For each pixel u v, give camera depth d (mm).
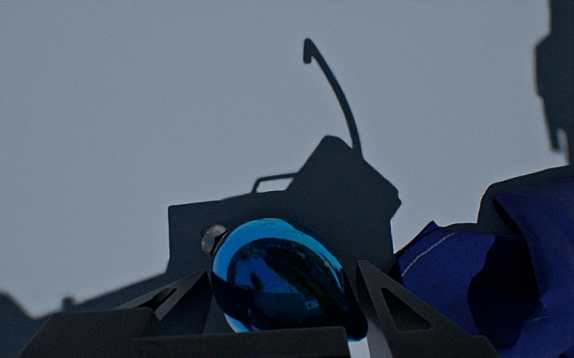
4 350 140
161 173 153
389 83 165
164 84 158
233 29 164
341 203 156
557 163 164
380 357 92
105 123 154
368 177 158
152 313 75
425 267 148
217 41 163
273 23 166
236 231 116
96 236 148
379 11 170
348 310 97
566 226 126
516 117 166
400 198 158
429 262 148
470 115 165
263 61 163
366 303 106
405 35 169
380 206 157
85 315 74
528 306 132
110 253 147
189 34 162
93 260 146
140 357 62
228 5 165
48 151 151
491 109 166
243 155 156
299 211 154
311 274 96
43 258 145
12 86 154
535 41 173
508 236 144
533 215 131
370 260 153
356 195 157
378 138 161
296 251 100
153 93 158
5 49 156
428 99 165
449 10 172
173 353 62
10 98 153
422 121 163
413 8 171
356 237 154
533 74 170
